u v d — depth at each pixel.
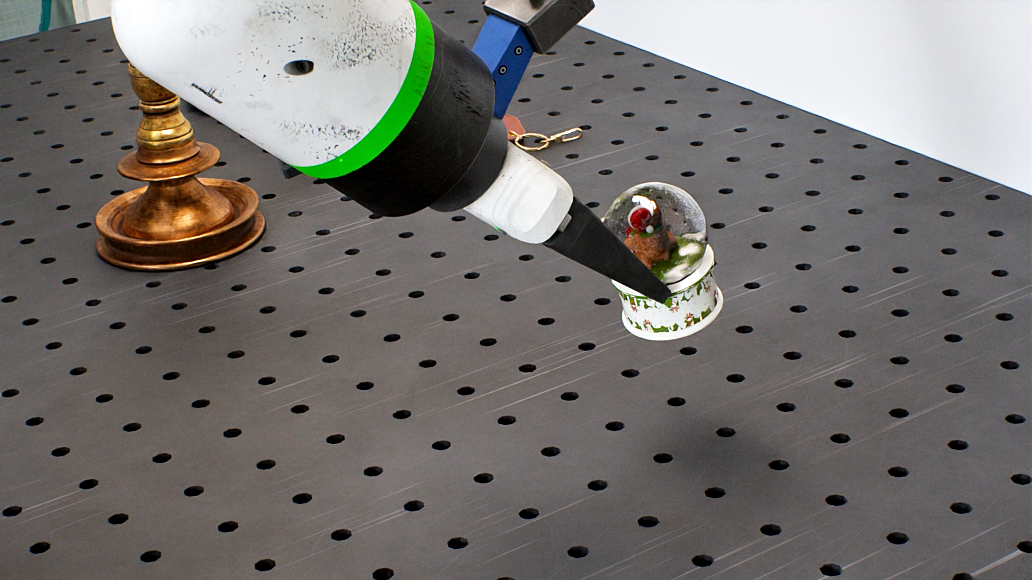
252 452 1.149
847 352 1.216
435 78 0.876
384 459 1.130
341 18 0.826
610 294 1.324
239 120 0.843
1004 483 1.055
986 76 1.438
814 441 1.113
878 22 1.528
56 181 1.615
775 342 1.237
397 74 0.854
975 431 1.111
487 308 1.317
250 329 1.312
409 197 0.903
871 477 1.071
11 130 1.750
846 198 1.456
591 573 1.001
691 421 1.146
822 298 1.293
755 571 0.992
